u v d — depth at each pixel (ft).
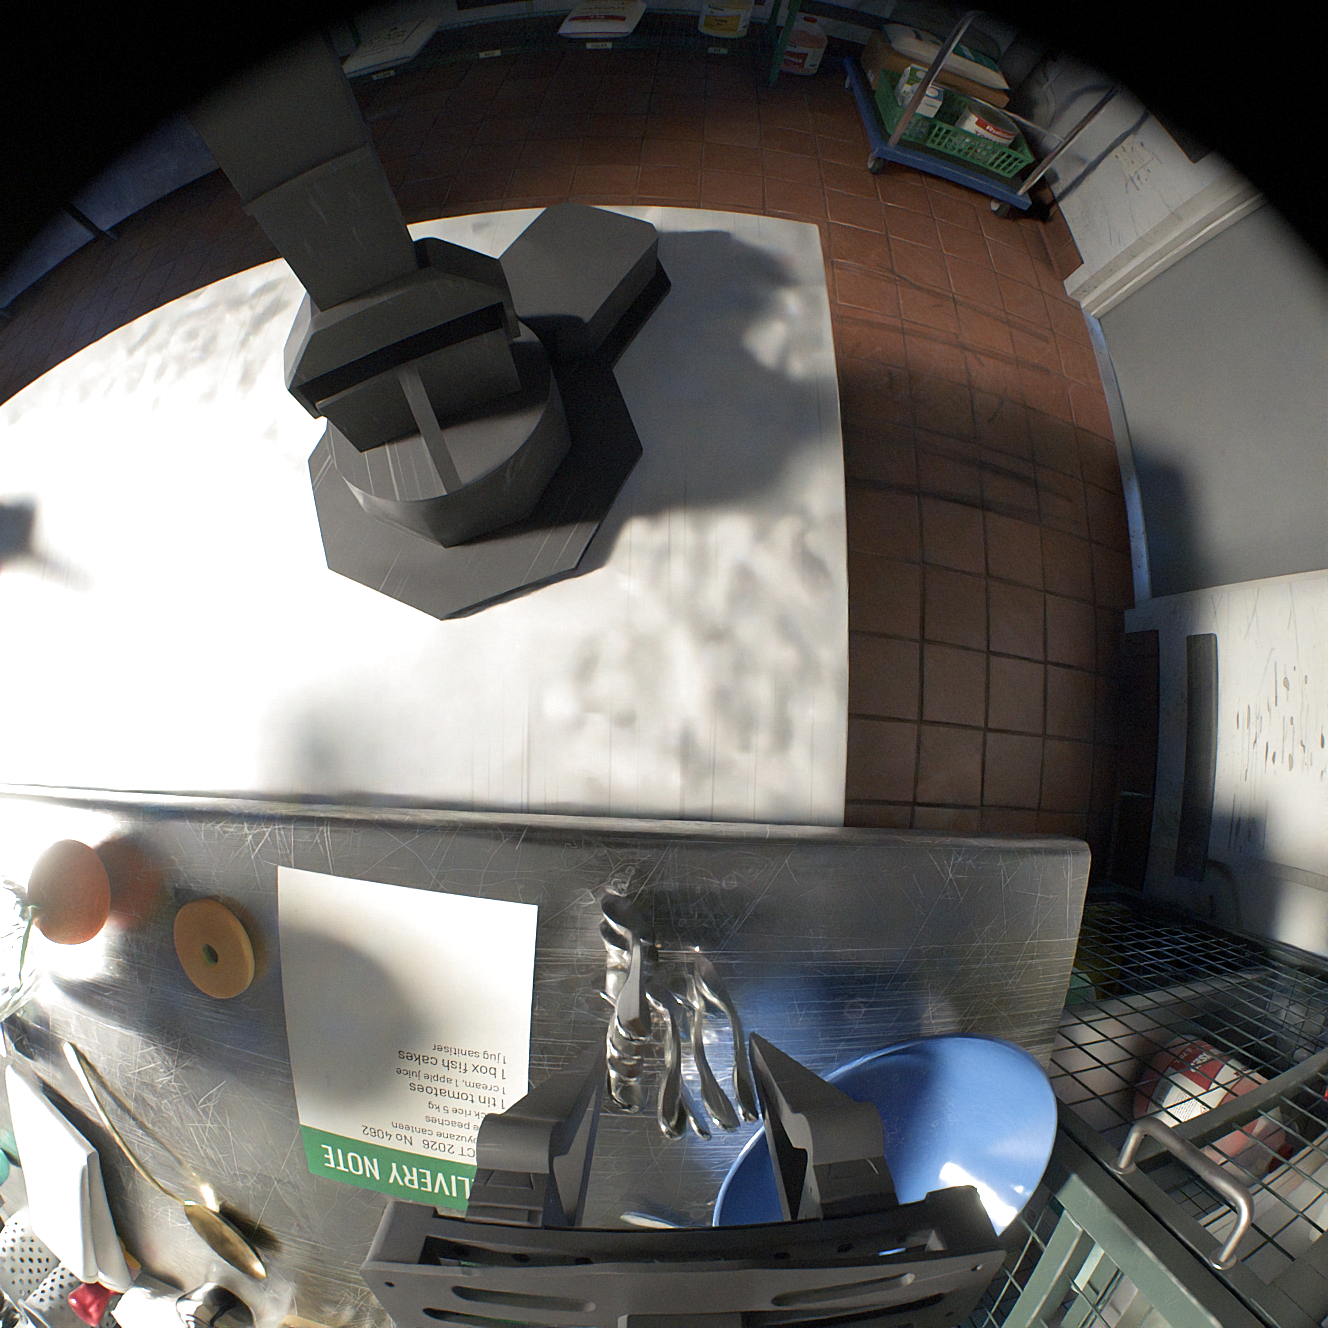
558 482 1.151
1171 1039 2.275
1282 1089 1.102
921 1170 1.144
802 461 1.204
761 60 3.183
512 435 0.910
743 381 1.175
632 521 1.198
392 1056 1.069
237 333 1.050
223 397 1.076
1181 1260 0.670
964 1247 0.357
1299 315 1.426
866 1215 0.416
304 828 1.019
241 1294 1.129
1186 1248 0.705
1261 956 2.313
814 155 3.471
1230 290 1.992
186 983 1.029
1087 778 4.231
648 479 1.190
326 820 1.029
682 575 1.217
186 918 0.975
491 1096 1.089
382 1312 1.150
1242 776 2.914
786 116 3.370
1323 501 1.983
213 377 1.062
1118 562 4.071
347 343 0.604
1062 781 4.216
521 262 0.944
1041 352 3.833
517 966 1.065
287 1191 1.094
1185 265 2.326
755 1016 1.108
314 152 0.273
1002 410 3.881
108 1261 0.967
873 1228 0.402
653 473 1.189
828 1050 1.126
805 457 1.204
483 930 1.055
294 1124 1.077
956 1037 0.895
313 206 0.351
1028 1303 1.037
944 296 3.731
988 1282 0.367
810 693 1.258
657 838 1.069
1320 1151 0.774
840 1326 0.374
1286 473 2.261
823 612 1.243
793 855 1.081
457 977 1.061
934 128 2.932
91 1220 0.939
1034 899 1.126
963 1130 1.114
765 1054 0.660
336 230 0.407
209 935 0.982
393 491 0.906
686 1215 1.152
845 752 1.276
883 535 3.940
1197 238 1.948
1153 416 3.542
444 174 3.289
